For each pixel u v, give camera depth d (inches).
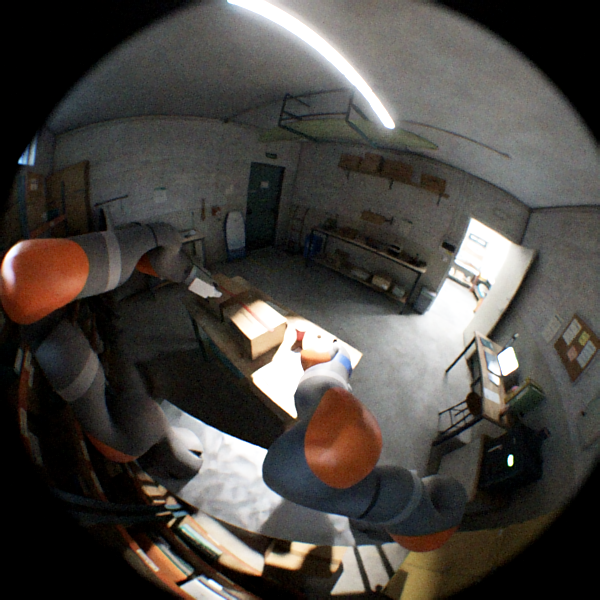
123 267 9.81
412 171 97.81
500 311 72.22
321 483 6.31
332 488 6.31
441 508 6.46
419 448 48.85
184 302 47.61
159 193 72.75
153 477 12.12
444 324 124.21
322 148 128.17
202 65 15.96
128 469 14.35
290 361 39.53
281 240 189.29
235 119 75.08
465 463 29.47
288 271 144.87
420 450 48.10
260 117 75.16
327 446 7.10
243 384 56.08
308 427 8.66
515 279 64.06
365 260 152.55
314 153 134.36
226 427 47.71
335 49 15.21
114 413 7.93
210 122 67.86
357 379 74.47
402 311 122.05
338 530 12.58
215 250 130.94
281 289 121.59
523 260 58.01
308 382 15.08
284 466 7.27
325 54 18.50
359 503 6.86
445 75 12.96
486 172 58.52
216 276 51.25
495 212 74.89
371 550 17.25
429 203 103.56
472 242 197.69
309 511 15.28
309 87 39.72
